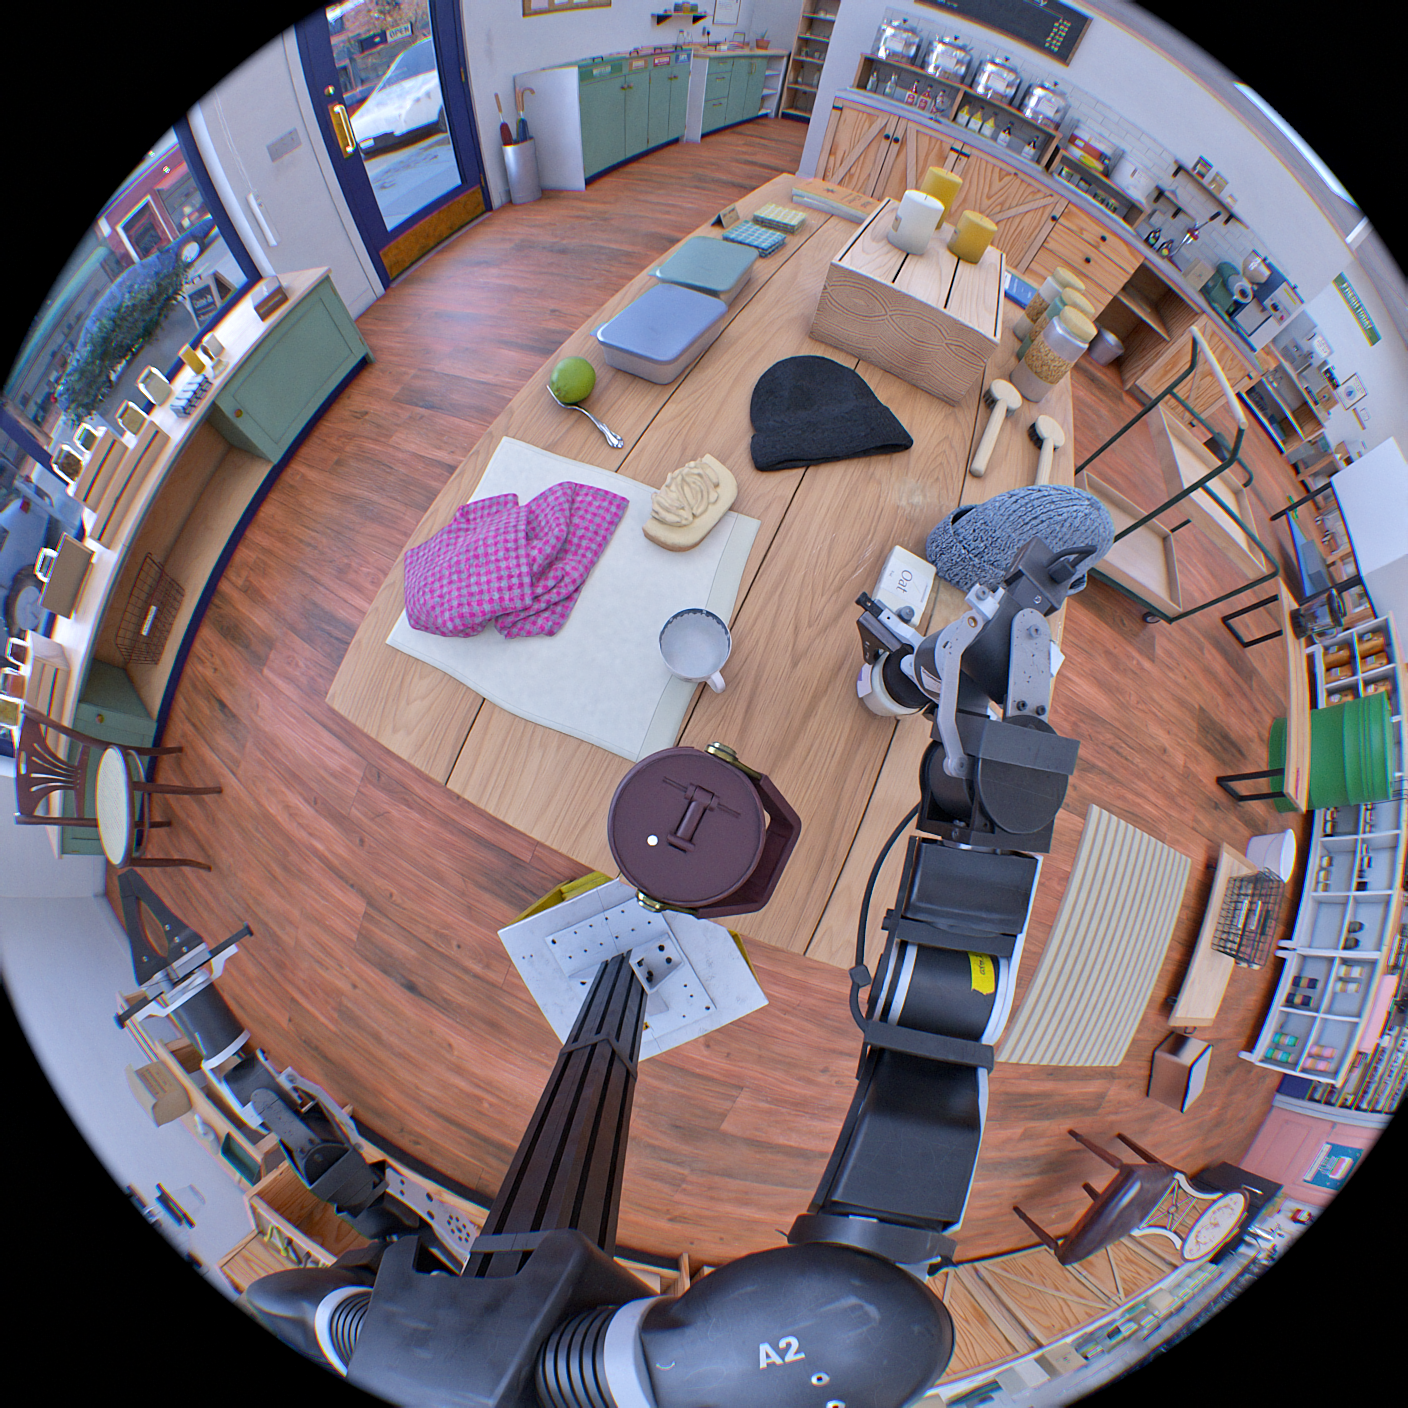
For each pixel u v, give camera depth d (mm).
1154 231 1013
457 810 1153
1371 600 1092
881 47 774
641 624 505
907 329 540
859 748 503
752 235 661
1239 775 1318
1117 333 1955
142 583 930
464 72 689
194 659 1092
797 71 2008
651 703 488
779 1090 1077
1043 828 220
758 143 2261
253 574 1194
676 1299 81
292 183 558
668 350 523
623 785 217
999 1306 502
